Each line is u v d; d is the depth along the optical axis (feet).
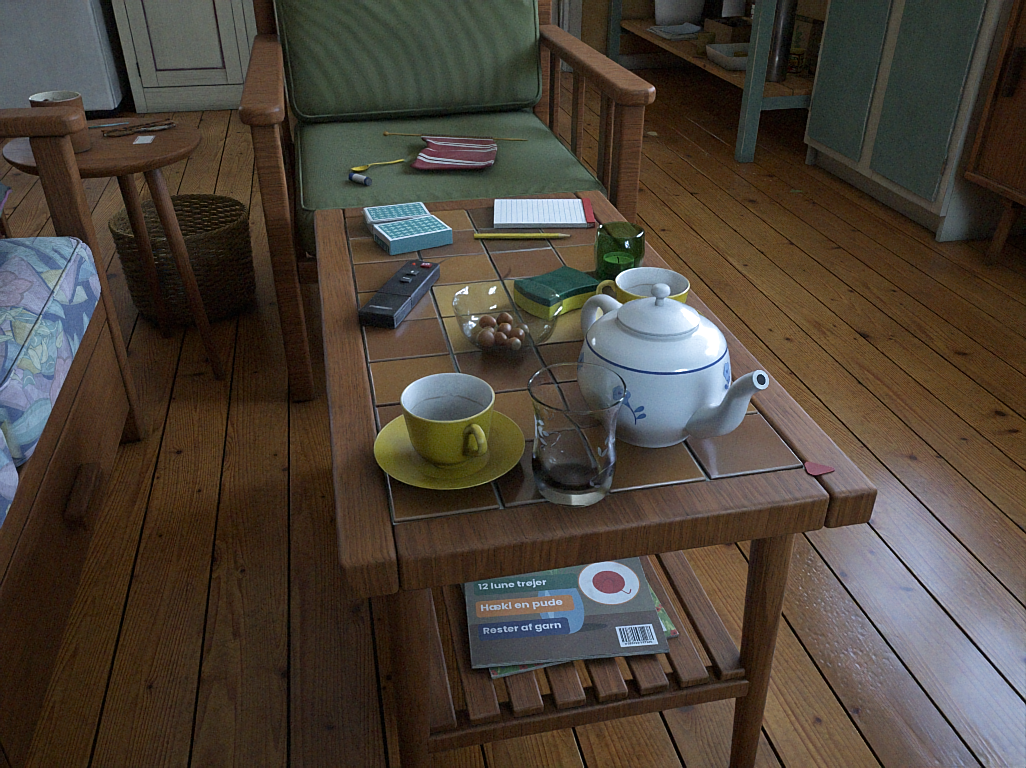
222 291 6.572
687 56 11.565
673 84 13.588
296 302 5.348
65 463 3.925
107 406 4.702
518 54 6.587
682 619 4.086
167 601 4.190
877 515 4.730
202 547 4.514
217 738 3.542
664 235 8.212
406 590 2.325
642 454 2.651
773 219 8.567
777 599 2.866
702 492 2.490
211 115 11.968
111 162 4.923
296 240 7.430
